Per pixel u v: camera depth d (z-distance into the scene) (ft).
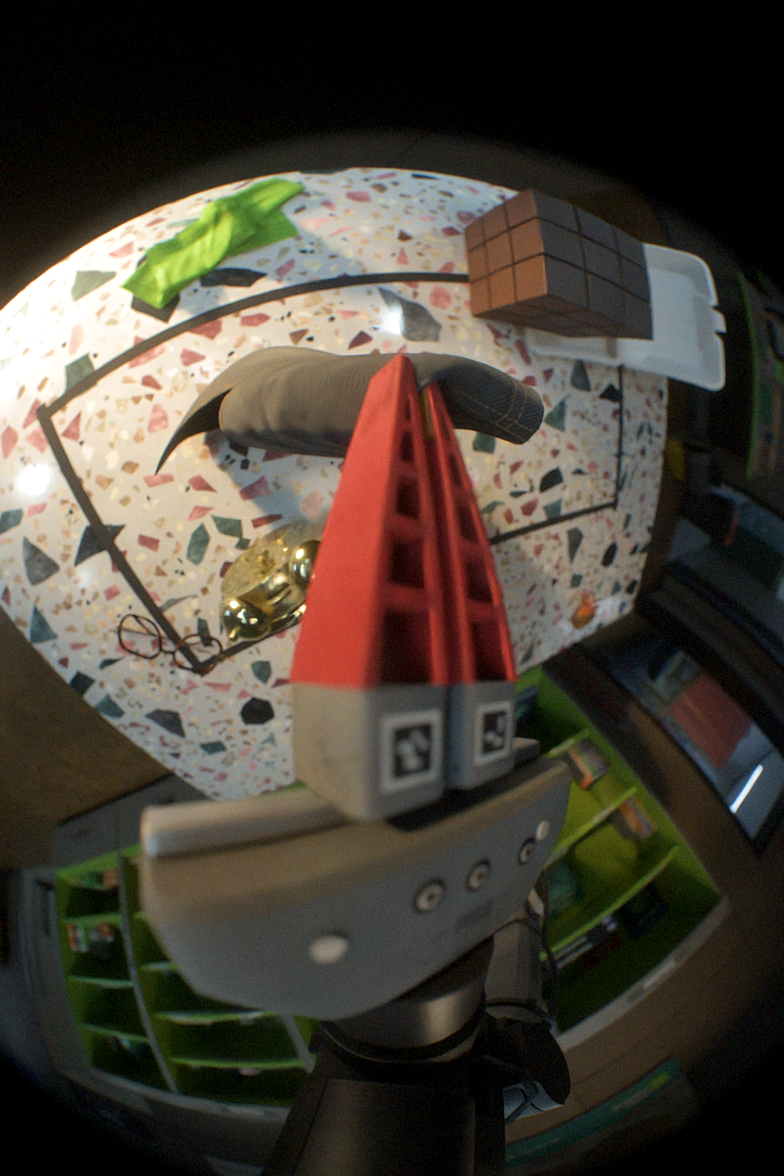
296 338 0.688
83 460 0.641
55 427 0.500
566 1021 2.251
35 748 3.706
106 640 1.085
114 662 1.160
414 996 0.175
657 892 3.391
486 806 0.229
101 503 0.772
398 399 0.204
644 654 9.199
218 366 0.663
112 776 4.918
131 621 1.097
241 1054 2.358
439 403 0.236
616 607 2.466
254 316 0.578
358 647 0.174
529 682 5.317
